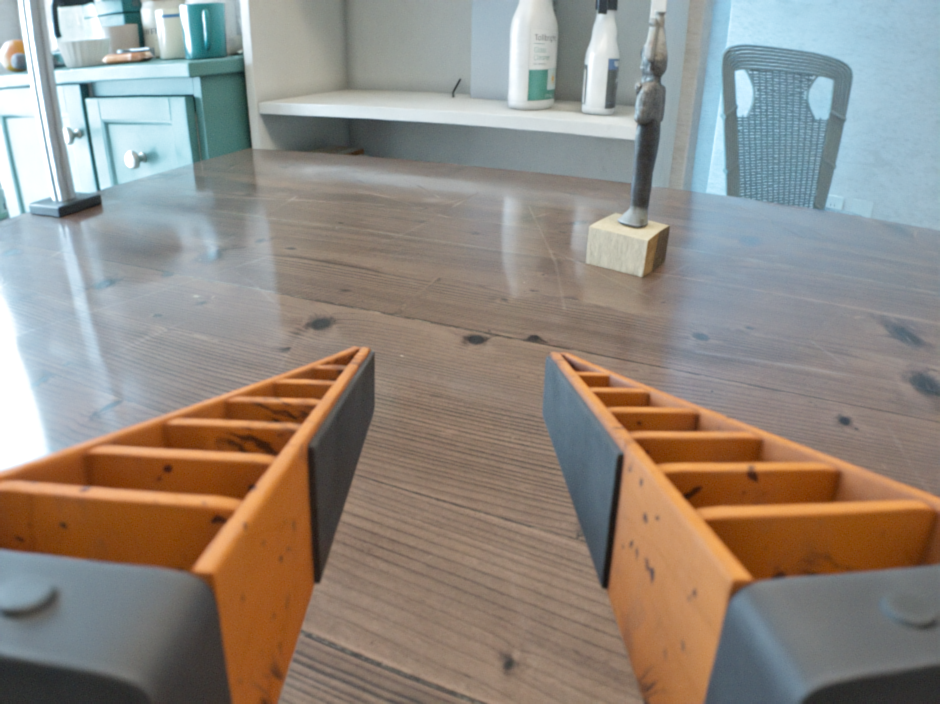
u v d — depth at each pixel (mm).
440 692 175
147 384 328
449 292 449
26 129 1203
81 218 628
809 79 1641
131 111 1044
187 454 72
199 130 1022
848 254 556
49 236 572
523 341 381
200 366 347
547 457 279
